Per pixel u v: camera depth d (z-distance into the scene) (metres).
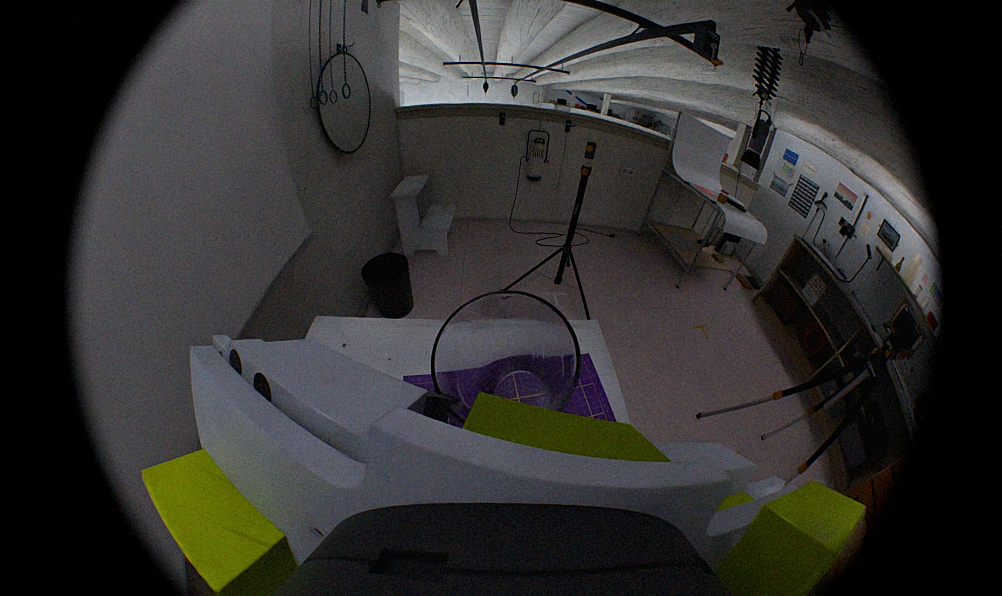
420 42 3.166
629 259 1.939
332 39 0.507
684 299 1.635
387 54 1.028
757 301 1.671
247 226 0.373
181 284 0.192
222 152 0.235
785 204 1.429
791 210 1.361
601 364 0.381
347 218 1.082
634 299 1.588
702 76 1.435
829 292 0.957
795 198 1.267
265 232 0.442
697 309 1.565
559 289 1.602
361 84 0.845
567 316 1.440
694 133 1.451
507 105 1.475
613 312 1.487
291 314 0.695
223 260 0.308
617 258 1.929
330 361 0.052
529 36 1.962
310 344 0.057
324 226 0.886
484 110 1.513
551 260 1.823
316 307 0.861
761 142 0.887
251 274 0.405
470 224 2.126
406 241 1.653
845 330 0.730
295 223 0.567
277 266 0.505
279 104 0.429
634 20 0.662
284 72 0.377
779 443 0.731
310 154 0.688
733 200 1.327
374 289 1.135
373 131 1.187
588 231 2.207
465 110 1.503
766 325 1.485
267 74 0.258
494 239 1.972
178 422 0.135
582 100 10.079
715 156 1.566
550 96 10.082
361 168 1.145
